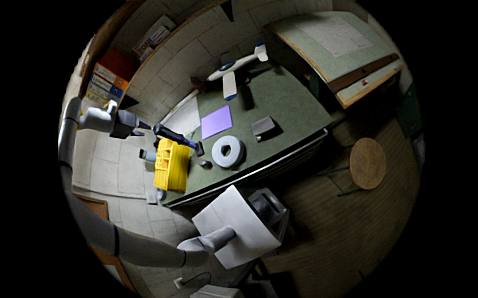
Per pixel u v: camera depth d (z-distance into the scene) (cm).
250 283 61.7
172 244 68.1
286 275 85.5
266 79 72.6
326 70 47.4
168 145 74.6
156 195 80.6
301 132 54.7
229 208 60.2
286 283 79.1
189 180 74.8
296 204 116.1
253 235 50.6
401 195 46.0
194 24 53.4
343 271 52.9
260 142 62.2
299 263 87.3
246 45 82.9
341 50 43.1
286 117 60.0
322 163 116.7
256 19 61.7
